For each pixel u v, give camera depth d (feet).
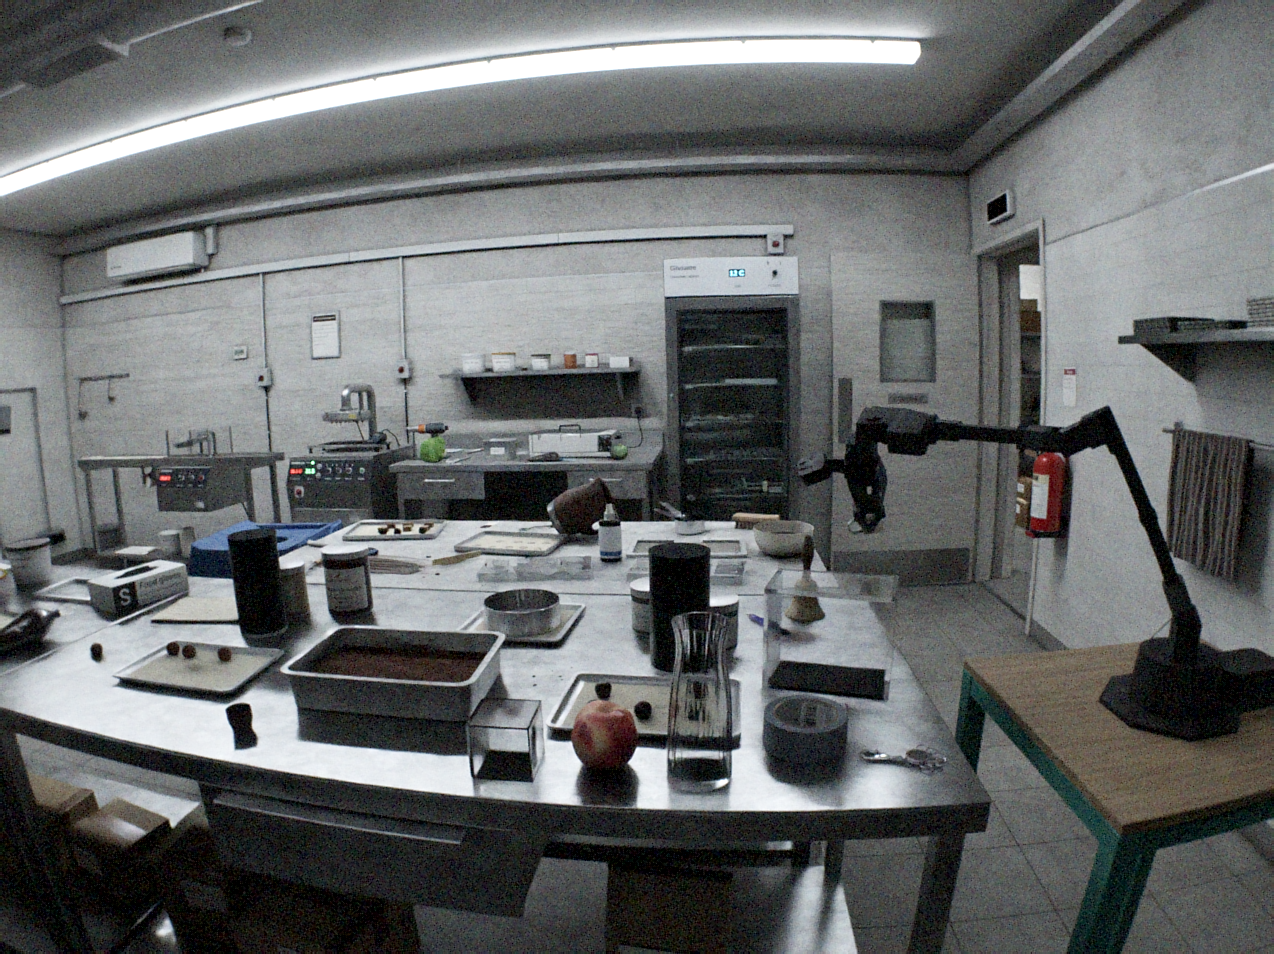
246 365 15.779
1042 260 10.228
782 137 13.279
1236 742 2.277
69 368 16.519
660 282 14.402
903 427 3.263
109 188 12.855
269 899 3.879
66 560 16.528
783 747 2.777
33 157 10.094
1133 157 7.342
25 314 15.034
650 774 2.730
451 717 3.176
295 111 9.981
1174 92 6.235
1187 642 2.524
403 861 2.688
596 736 2.665
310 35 7.955
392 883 2.715
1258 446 5.199
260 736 2.957
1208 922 4.207
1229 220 5.666
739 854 5.407
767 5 7.895
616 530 5.957
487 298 14.872
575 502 6.726
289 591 4.584
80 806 4.751
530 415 15.093
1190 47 5.747
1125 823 1.964
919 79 9.967
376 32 8.145
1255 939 3.819
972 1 7.314
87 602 4.698
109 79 7.970
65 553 16.506
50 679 3.330
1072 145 8.877
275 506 14.363
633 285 14.475
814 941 4.277
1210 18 5.273
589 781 2.688
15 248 14.480
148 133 10.054
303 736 2.987
